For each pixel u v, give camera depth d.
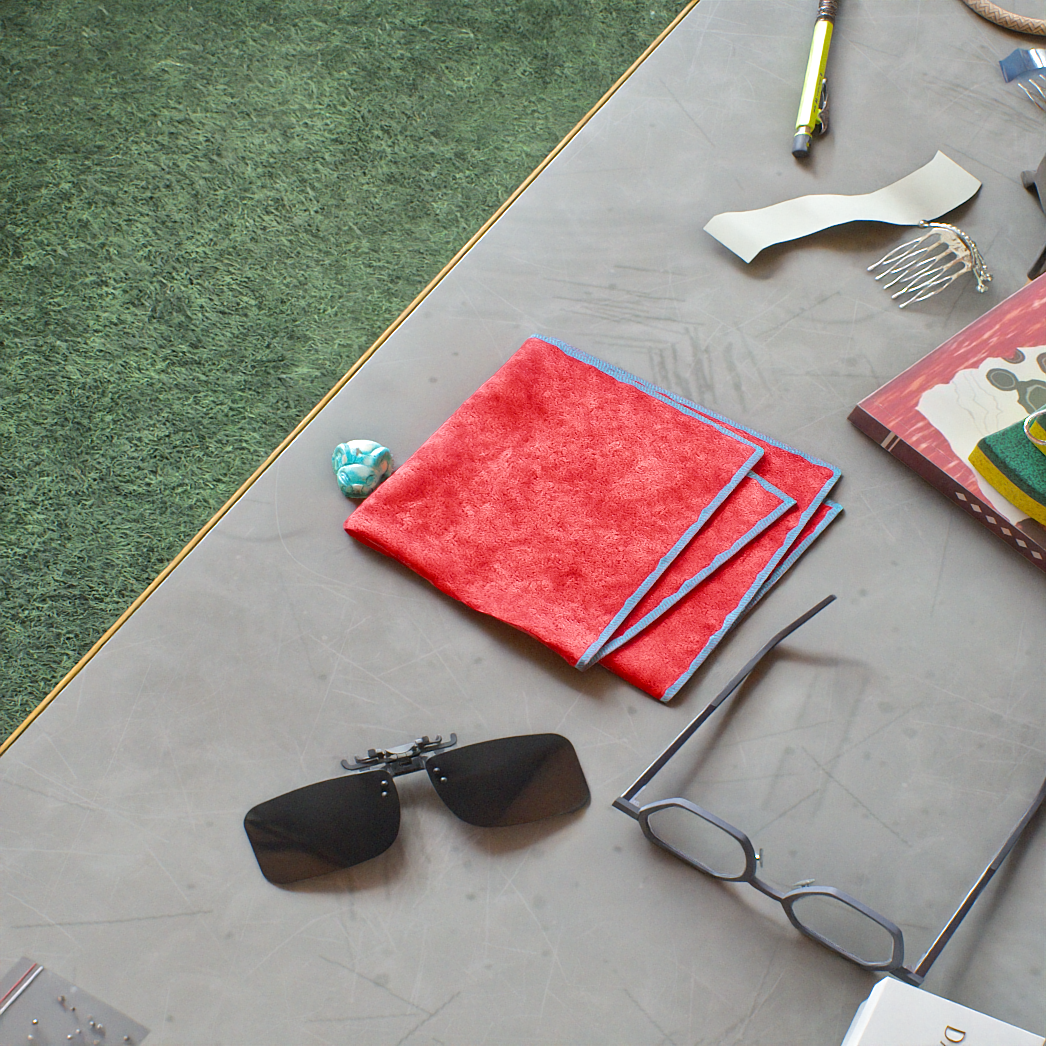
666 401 0.928
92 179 2.105
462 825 0.828
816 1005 0.802
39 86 2.160
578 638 0.859
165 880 0.807
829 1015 0.801
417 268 2.077
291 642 0.863
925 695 0.873
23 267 2.044
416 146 2.160
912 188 1.003
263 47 2.203
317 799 0.820
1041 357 0.934
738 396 0.942
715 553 0.893
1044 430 0.867
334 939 0.800
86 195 2.081
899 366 0.957
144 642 0.857
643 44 2.252
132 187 2.104
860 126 1.029
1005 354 0.934
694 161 1.009
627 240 0.982
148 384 1.987
